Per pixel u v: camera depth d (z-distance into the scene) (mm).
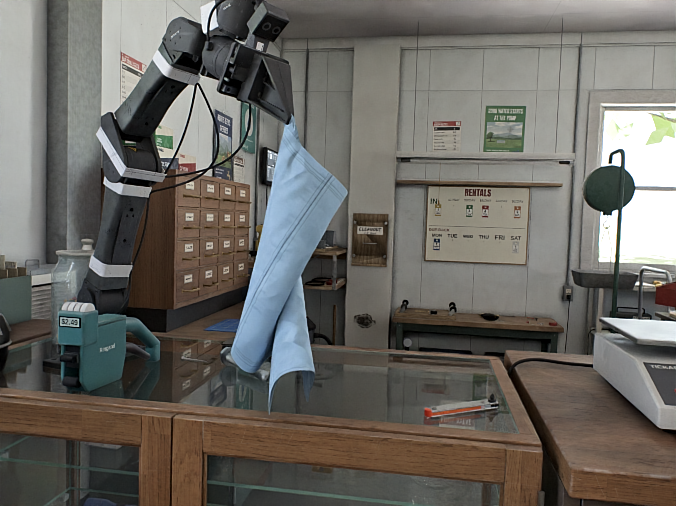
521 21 4178
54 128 1954
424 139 4612
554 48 4412
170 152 2330
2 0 1739
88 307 898
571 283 4480
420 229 4653
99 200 2147
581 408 907
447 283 4639
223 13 847
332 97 4718
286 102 793
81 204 2039
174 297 2217
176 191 2196
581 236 4436
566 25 4231
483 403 882
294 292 777
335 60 4695
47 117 1956
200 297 2467
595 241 4468
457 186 4572
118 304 1101
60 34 1933
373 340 4600
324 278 4770
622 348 971
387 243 4543
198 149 3214
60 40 1934
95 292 1071
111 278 1068
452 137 4573
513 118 4489
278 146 4814
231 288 2846
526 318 4454
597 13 3976
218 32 878
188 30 888
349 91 4692
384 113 4496
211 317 2603
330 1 3913
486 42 4478
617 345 995
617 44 4329
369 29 4459
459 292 4626
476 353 4628
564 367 1170
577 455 719
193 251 2375
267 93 819
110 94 2331
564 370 1145
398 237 4686
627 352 940
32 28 1871
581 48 4365
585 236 4429
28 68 1861
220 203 2652
